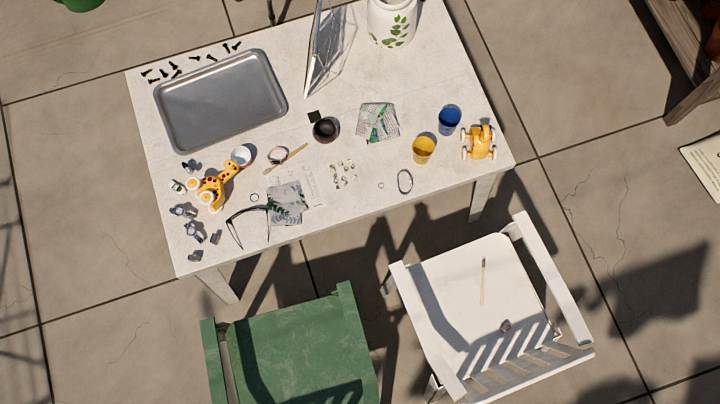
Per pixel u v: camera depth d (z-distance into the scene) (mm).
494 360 2046
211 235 1925
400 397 2441
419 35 2137
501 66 2893
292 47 2130
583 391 2438
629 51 2907
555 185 2706
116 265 2624
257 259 2623
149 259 2630
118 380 2478
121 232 2669
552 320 2525
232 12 3008
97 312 2564
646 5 2983
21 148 2799
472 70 2092
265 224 1934
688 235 2627
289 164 1995
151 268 2618
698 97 2515
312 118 2825
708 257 2597
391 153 2002
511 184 2711
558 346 1948
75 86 2894
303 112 2052
